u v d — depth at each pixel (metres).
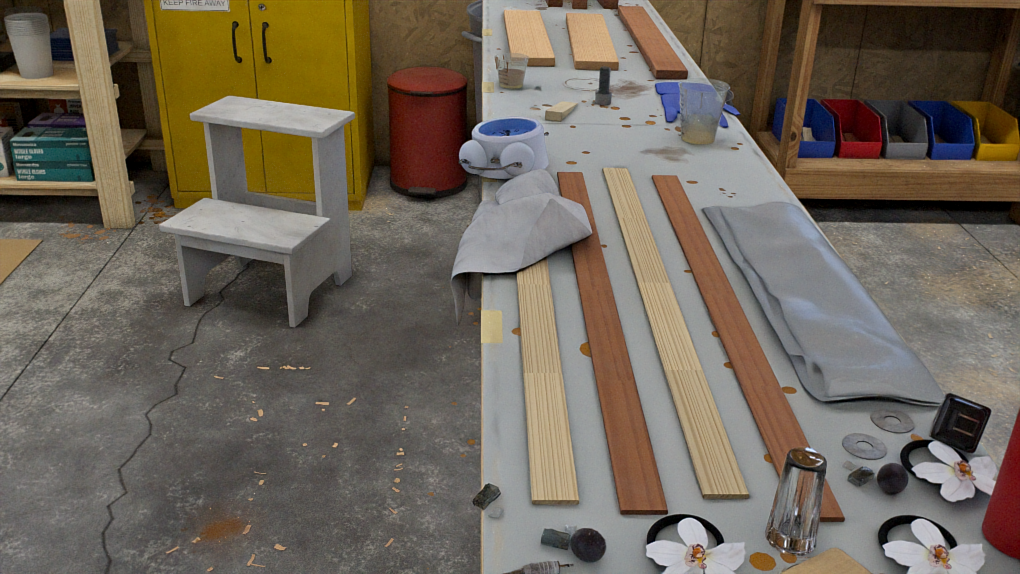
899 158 3.366
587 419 0.898
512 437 0.870
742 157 1.546
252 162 3.259
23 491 2.011
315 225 2.624
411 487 2.054
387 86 3.399
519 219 1.224
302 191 3.311
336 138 2.679
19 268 2.906
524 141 1.409
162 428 2.216
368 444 2.182
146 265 2.945
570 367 0.977
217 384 2.381
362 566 1.844
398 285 2.871
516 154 1.385
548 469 0.823
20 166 3.097
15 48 2.965
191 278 2.711
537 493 0.795
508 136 1.405
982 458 0.839
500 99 1.795
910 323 2.744
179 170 3.266
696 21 3.523
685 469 0.836
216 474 2.075
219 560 1.849
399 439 2.202
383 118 3.659
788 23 3.534
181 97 3.153
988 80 3.604
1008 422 2.323
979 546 0.739
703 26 3.532
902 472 0.804
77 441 2.165
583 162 1.507
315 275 2.697
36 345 2.521
